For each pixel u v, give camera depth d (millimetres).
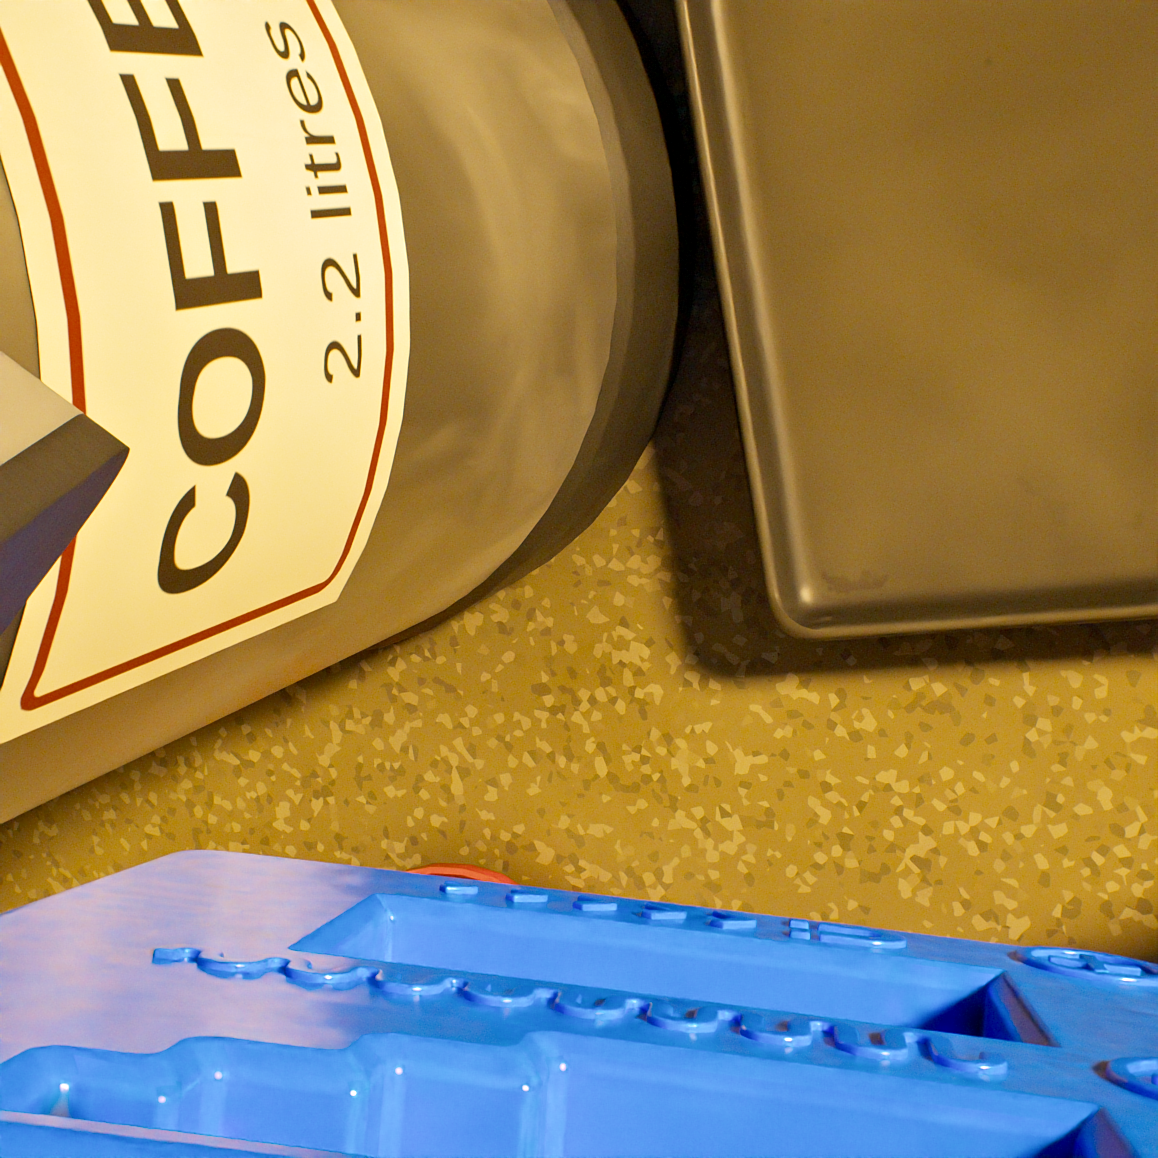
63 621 194
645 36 321
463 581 308
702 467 336
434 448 257
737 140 315
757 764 344
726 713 345
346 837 389
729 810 349
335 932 74
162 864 85
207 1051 53
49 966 61
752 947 81
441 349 250
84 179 185
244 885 81
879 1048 60
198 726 263
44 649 193
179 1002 58
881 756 333
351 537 246
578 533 345
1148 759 313
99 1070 50
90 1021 54
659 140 313
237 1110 53
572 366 291
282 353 215
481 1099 55
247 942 68
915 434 314
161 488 200
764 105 313
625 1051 58
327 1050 53
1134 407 298
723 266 312
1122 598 299
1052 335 301
